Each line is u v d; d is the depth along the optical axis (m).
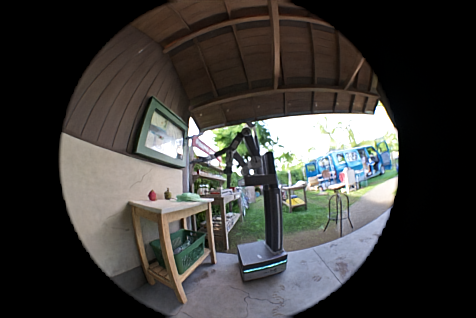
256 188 9.493
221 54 1.155
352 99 1.138
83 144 0.280
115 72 0.406
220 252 1.139
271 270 0.589
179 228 1.060
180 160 1.248
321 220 1.438
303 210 2.418
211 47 1.065
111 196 0.451
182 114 1.477
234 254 1.076
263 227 1.924
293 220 1.941
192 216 1.459
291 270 0.575
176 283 0.347
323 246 0.729
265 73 1.331
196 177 1.612
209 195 1.485
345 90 0.960
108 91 0.406
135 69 0.601
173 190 1.134
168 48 0.876
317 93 1.370
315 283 0.304
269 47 0.993
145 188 0.775
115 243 0.345
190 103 1.818
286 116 1.772
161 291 0.335
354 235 0.565
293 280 0.441
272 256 0.667
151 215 0.519
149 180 0.836
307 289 0.285
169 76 1.140
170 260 0.409
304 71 1.153
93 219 0.266
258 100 1.707
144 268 0.421
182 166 1.280
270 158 0.966
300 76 1.238
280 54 1.010
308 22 0.455
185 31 0.774
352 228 0.722
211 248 0.925
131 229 0.522
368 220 0.604
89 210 0.260
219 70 1.360
